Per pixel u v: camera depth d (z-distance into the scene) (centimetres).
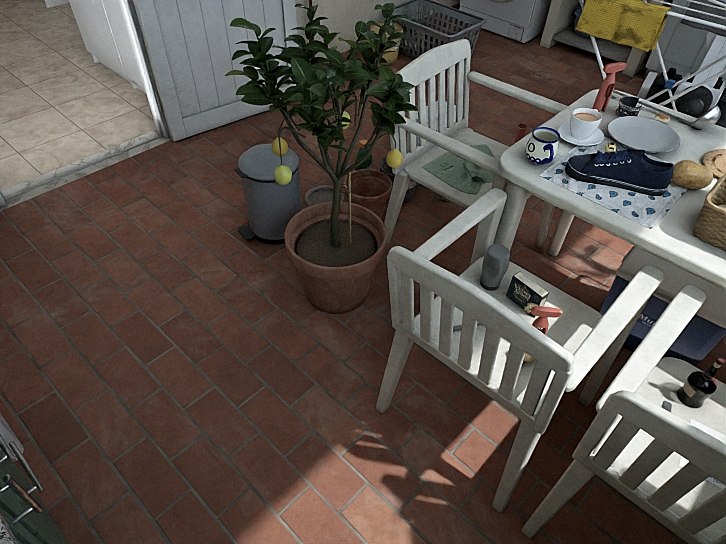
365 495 165.1
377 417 183.4
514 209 169.7
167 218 252.4
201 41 274.1
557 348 108.2
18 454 132.0
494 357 128.0
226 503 162.6
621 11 210.4
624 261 191.4
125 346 201.6
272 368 196.0
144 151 289.7
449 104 220.0
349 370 196.2
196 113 295.0
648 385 144.7
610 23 215.2
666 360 150.5
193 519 159.3
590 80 359.2
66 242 239.3
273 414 183.2
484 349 128.4
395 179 213.1
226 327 208.6
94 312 212.6
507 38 403.4
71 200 259.9
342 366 197.3
